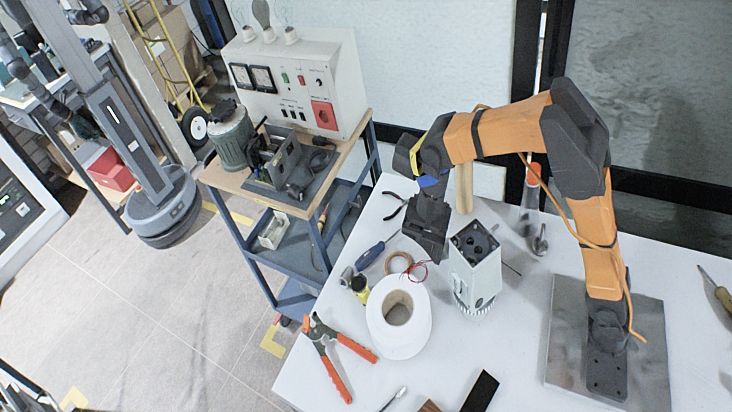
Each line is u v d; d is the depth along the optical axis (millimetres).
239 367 1758
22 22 1624
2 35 1571
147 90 2427
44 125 2012
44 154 2949
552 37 913
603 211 564
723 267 803
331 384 843
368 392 815
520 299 863
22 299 2373
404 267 985
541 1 924
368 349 873
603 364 721
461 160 663
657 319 757
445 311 887
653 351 724
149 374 1840
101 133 3110
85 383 1889
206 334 1907
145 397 1770
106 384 1859
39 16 1602
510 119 573
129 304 2144
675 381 700
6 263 2476
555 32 900
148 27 2992
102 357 1963
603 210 563
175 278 2186
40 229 2627
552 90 551
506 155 1242
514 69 1058
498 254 741
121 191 2507
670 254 847
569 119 520
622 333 663
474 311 788
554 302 825
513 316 844
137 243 2447
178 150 2694
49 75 2021
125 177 2498
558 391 732
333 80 1095
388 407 787
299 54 1118
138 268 2305
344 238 1457
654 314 764
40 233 2638
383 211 1116
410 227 812
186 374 1796
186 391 1743
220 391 1706
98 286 2289
